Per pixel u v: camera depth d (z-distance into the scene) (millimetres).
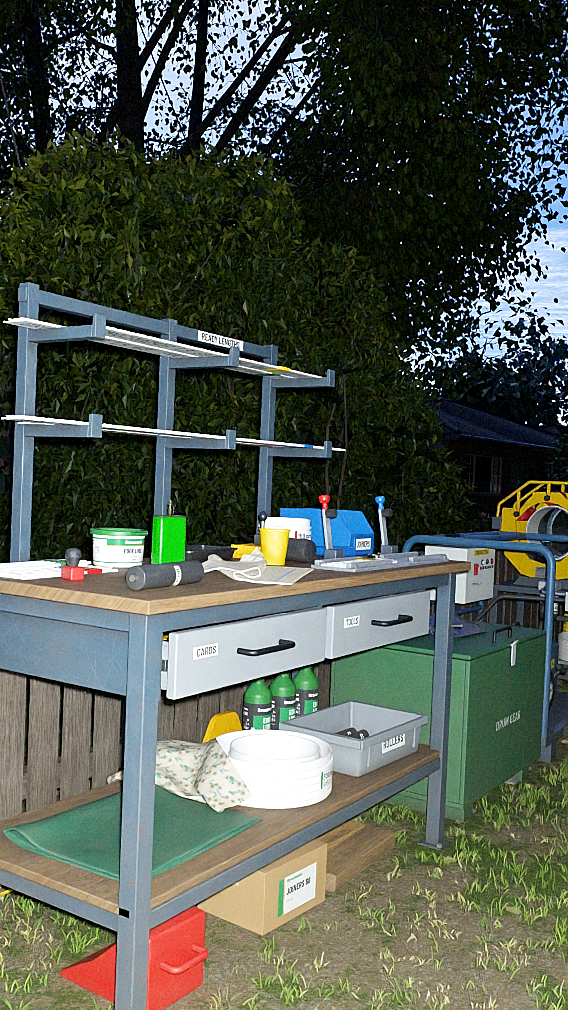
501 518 4834
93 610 1643
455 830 2729
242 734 2375
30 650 1786
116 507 5537
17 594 1700
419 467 7175
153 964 1740
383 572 2209
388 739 2457
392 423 7281
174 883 1698
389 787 2368
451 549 3660
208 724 2992
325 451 2641
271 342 6300
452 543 3628
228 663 1740
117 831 1924
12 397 5491
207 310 5896
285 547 2286
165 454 2375
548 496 4686
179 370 5721
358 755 2349
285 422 5636
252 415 5837
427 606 2455
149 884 1608
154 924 1632
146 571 1644
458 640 3024
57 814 1953
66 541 5399
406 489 7140
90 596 1598
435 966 1960
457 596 3646
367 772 2388
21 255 5255
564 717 3759
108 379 5324
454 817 2848
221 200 5895
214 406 5940
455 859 2530
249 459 5674
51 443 5464
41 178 5345
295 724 2518
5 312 5136
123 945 1596
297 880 2164
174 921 1808
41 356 5252
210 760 2169
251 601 1826
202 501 5267
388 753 2468
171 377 2379
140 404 5441
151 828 1605
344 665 2992
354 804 2218
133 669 1584
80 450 5570
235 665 1759
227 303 6050
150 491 5240
